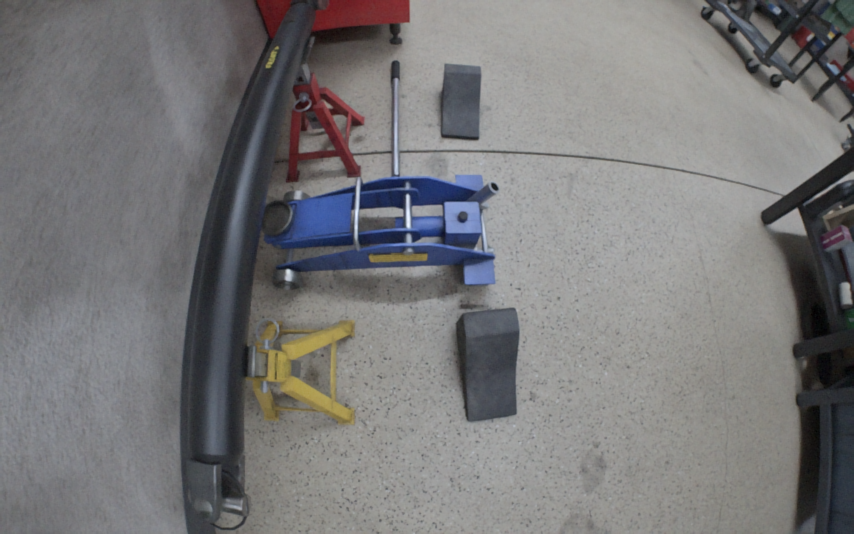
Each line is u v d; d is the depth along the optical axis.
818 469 0.454
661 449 0.555
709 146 0.814
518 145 0.782
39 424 0.201
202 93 0.554
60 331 0.261
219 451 0.267
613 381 0.607
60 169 0.248
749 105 0.933
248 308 0.339
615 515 0.518
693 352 0.616
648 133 0.813
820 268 0.504
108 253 0.356
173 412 0.482
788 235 0.716
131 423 0.372
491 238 0.704
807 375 0.564
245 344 0.328
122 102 0.338
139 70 0.355
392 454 0.576
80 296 0.301
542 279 0.675
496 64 0.886
